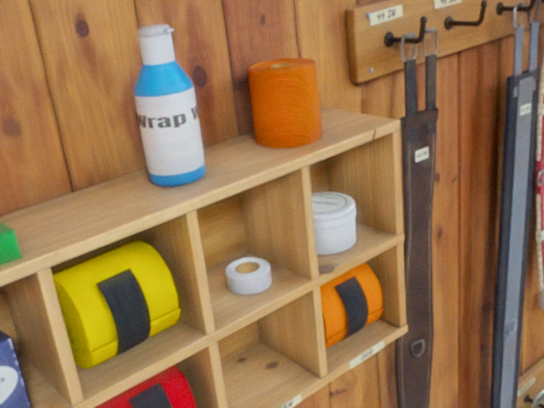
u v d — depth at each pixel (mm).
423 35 1039
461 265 1430
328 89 1063
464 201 1382
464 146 1337
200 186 792
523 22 1257
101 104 825
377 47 1082
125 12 817
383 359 1326
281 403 937
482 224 1446
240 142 938
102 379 760
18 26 741
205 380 864
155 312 786
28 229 726
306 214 882
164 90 756
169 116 766
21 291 729
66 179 818
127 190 807
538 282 1674
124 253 795
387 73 1112
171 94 759
